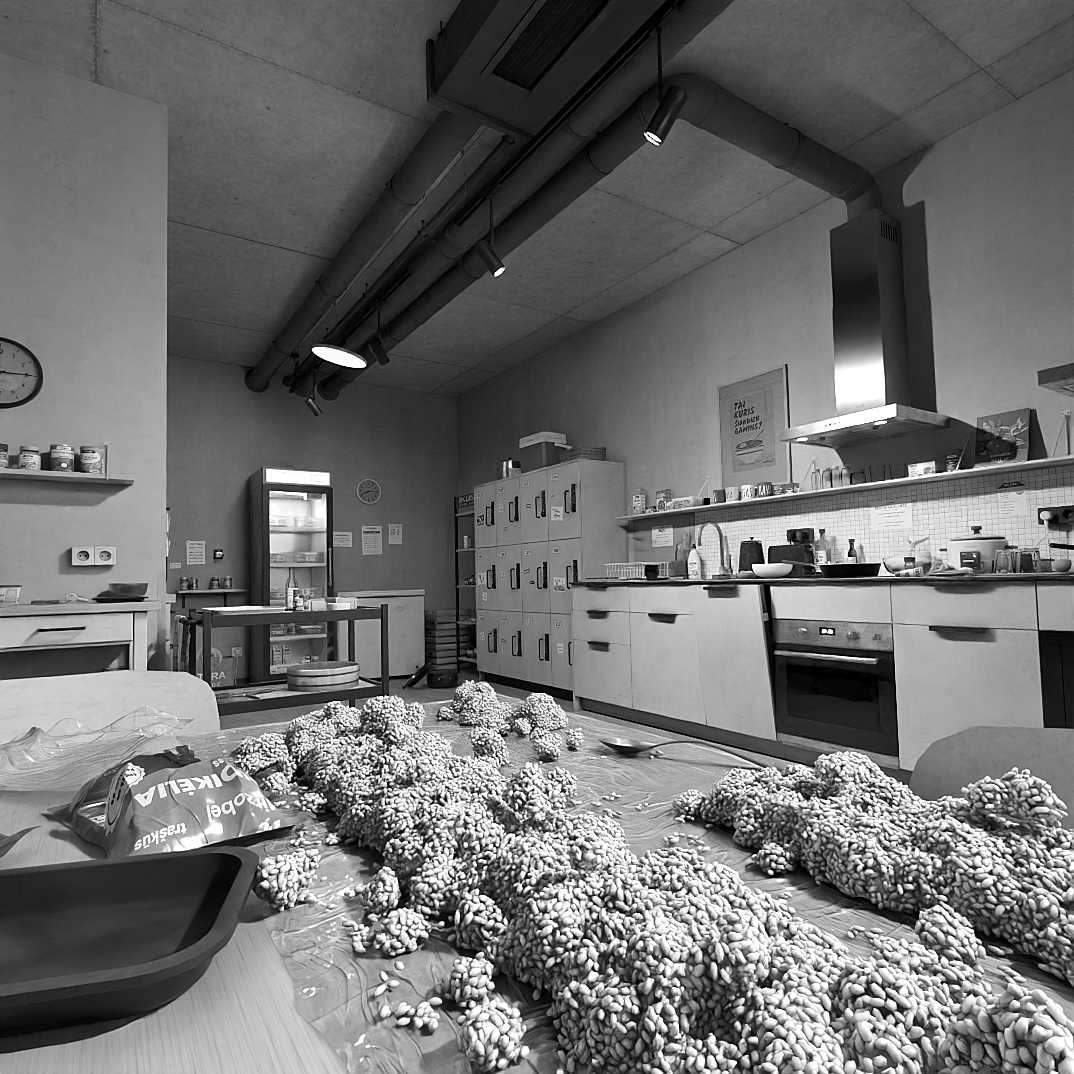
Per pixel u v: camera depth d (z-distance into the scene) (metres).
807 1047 0.196
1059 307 2.815
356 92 2.814
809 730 3.117
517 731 0.715
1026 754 0.478
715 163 3.360
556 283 4.684
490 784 0.444
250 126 3.009
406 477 7.140
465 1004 0.263
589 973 0.253
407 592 6.409
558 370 5.873
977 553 2.800
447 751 0.589
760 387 4.061
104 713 0.883
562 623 4.992
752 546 3.795
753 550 3.791
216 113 2.921
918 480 3.186
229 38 2.522
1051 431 2.835
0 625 2.131
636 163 3.345
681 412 4.632
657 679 3.961
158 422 2.789
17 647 2.165
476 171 3.251
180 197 3.545
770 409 4.000
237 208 3.661
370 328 4.921
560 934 0.275
